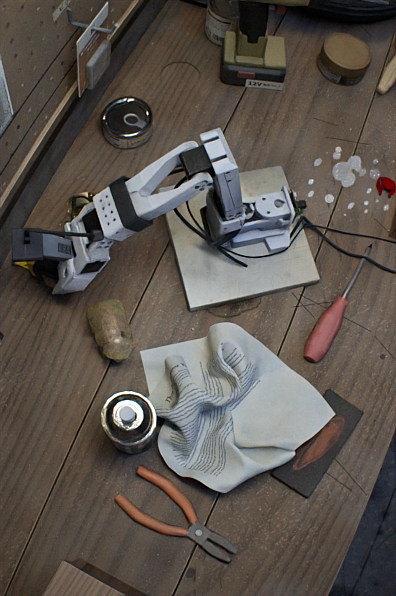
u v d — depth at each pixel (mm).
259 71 964
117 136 921
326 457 821
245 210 834
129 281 891
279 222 856
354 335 888
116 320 813
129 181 700
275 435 808
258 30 890
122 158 951
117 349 803
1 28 530
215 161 660
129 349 812
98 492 800
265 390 856
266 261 896
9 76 595
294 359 872
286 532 798
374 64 1047
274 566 782
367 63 984
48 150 884
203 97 995
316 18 1073
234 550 775
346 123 1000
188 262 888
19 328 860
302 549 791
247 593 768
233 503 806
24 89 642
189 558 797
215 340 825
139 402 687
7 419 820
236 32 993
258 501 809
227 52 951
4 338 854
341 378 868
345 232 931
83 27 709
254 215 846
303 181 959
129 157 952
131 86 994
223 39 1011
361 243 933
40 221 911
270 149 973
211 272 886
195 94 996
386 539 1595
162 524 780
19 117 664
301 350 877
